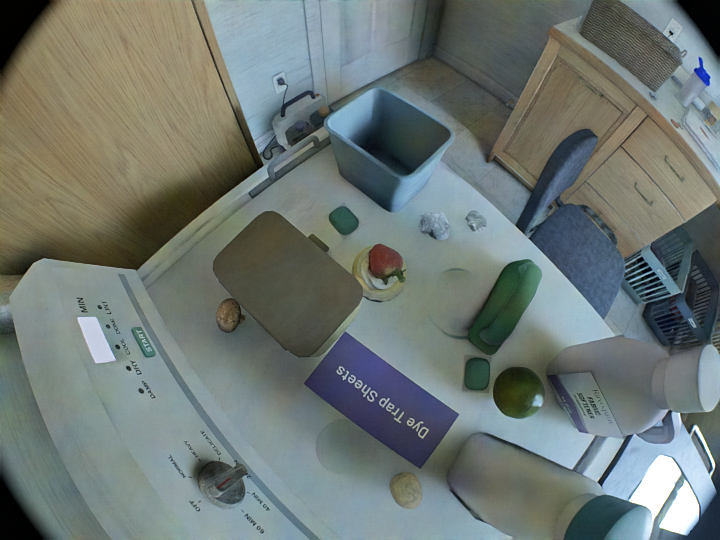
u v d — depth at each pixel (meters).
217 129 0.536
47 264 0.280
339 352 0.313
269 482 0.342
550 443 0.377
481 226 0.472
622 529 0.122
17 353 0.295
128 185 0.463
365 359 0.311
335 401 0.297
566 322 0.438
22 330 0.237
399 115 0.446
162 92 0.388
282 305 0.336
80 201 0.395
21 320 0.241
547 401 0.399
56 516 0.179
